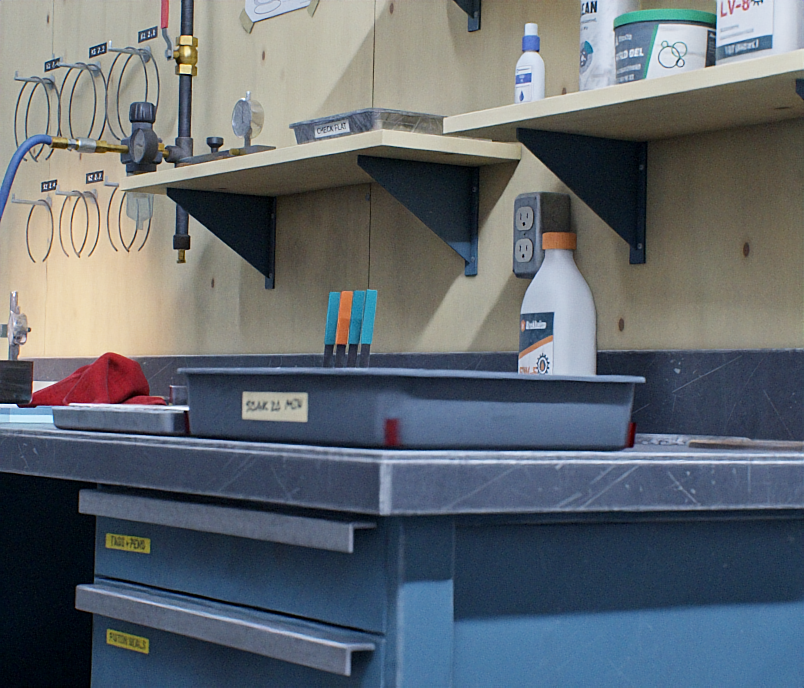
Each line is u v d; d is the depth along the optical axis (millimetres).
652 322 2183
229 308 3015
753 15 1853
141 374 2737
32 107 3699
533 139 2124
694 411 2107
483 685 1459
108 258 3391
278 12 2921
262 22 2964
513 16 2427
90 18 3493
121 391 2719
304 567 1510
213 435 1622
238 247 2879
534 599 1488
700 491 1533
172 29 3218
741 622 1609
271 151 2504
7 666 3045
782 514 1628
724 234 2092
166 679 1696
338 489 1411
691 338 2128
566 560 1507
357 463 1391
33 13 3712
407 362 2577
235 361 2974
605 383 1515
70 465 1805
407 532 1405
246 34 3005
